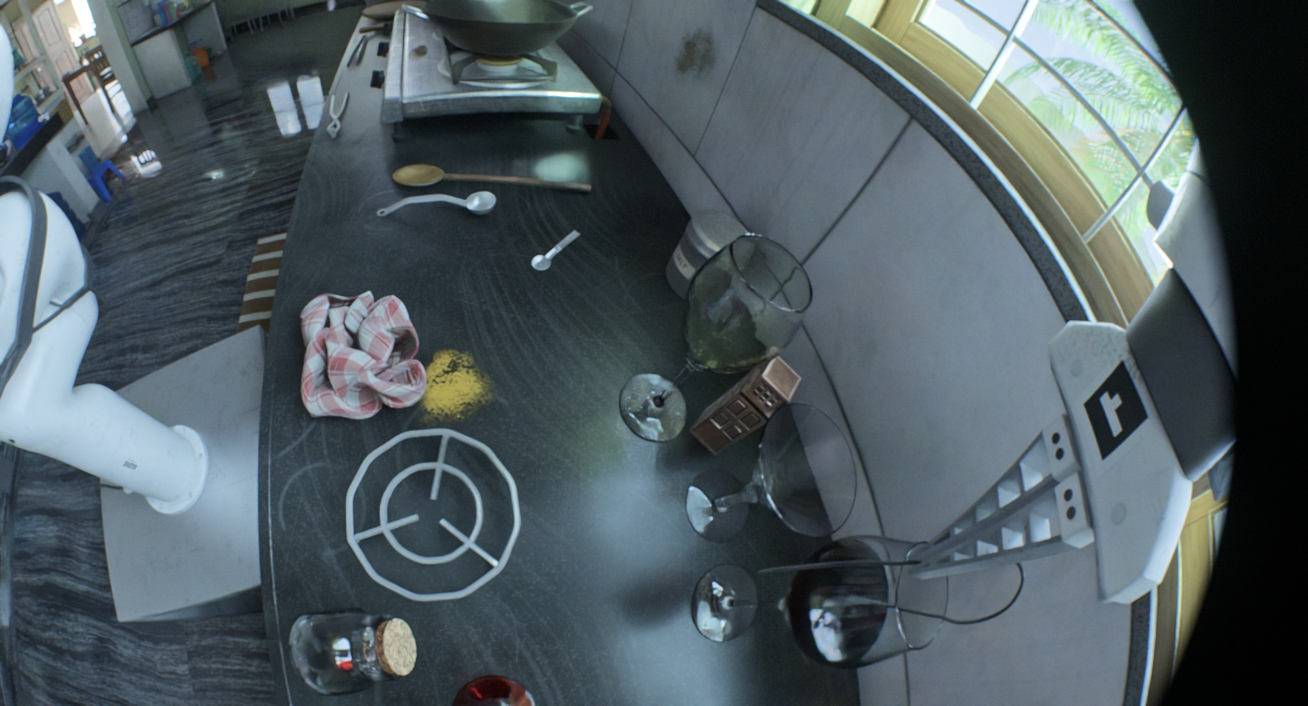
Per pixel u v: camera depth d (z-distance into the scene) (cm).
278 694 26.2
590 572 34.2
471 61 54.4
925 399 23.9
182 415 46.7
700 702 28.3
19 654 57.4
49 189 126.4
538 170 59.5
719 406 35.9
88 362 123.2
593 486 37.9
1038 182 11.5
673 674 29.7
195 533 39.9
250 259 152.3
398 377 41.1
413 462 37.8
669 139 57.4
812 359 38.4
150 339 131.2
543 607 32.5
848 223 29.8
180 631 85.7
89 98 312.3
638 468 39.0
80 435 23.9
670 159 58.8
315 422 38.7
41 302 16.1
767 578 34.0
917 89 20.8
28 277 13.7
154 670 76.9
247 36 333.1
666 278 50.8
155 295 141.5
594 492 37.6
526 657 30.3
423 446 38.6
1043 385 11.8
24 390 17.3
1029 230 11.1
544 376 42.9
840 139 27.4
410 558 31.9
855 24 24.2
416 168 56.5
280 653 28.1
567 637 31.3
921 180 20.1
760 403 31.3
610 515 36.7
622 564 34.6
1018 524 6.6
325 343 38.1
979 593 15.6
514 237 51.9
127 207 171.4
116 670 72.4
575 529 35.9
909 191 21.7
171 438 38.9
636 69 60.1
